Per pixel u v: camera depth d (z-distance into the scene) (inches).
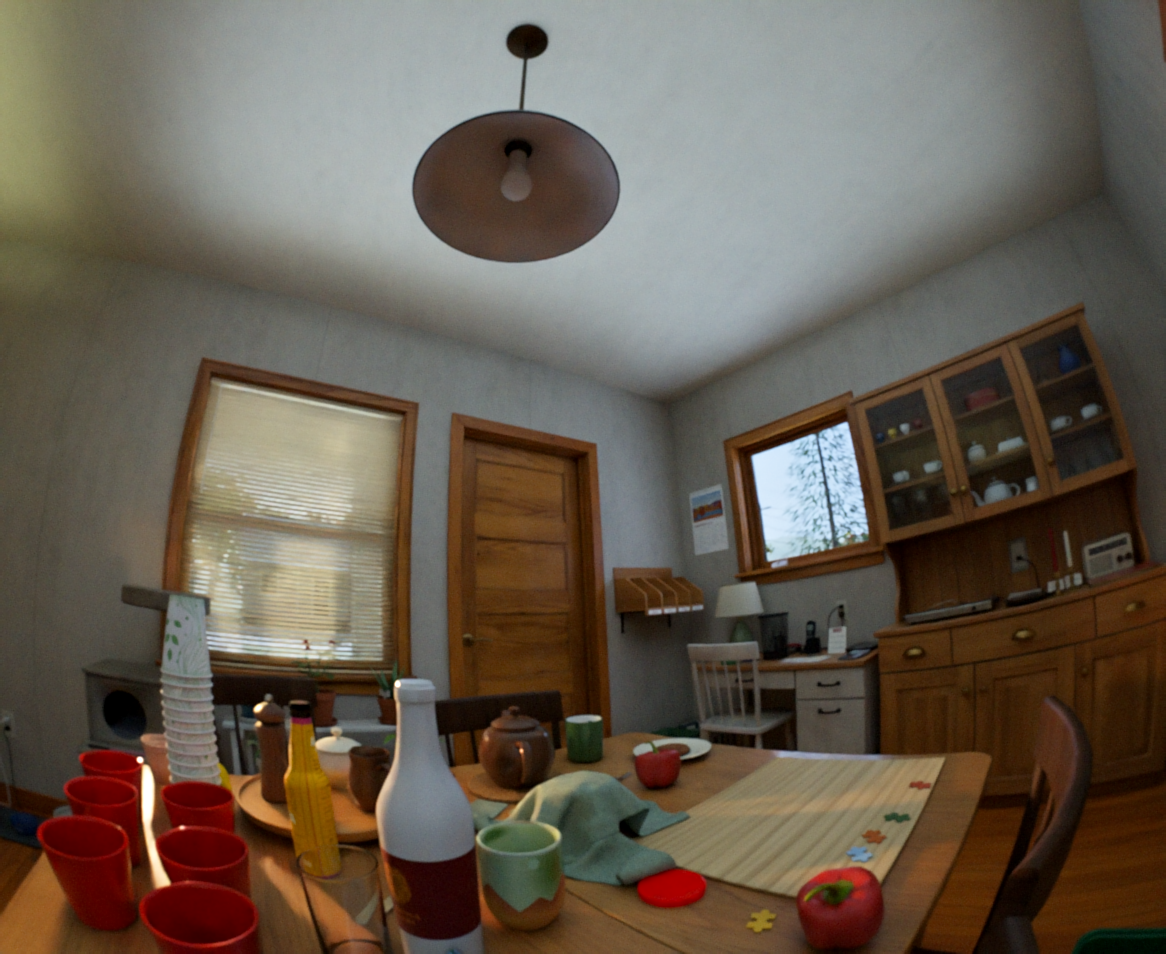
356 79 42.69
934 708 54.10
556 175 34.52
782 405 109.64
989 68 33.53
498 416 104.40
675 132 55.07
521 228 38.00
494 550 98.41
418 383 94.66
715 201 67.49
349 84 43.13
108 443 53.43
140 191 47.12
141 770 13.41
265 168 52.15
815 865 13.85
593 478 114.88
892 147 52.06
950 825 13.06
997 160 48.06
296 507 74.56
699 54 43.00
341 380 84.45
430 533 87.33
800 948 8.77
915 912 8.36
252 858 13.41
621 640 106.50
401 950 9.73
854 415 93.02
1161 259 32.28
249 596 64.80
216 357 69.55
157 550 55.56
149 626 51.11
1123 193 35.99
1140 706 25.73
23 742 27.86
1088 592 38.13
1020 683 43.79
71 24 16.77
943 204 60.63
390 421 90.13
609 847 17.64
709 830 19.78
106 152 37.54
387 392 89.88
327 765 22.89
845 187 61.59
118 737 33.62
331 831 14.89
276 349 77.46
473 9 36.55
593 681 100.42
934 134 47.59
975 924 19.66
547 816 19.13
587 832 18.31
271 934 8.50
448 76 44.94
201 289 69.53
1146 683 26.13
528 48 40.59
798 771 25.95
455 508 91.35
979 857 30.81
